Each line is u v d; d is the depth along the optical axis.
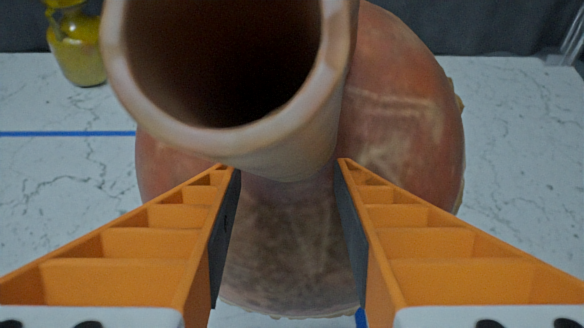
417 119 0.187
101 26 0.063
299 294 0.195
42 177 0.671
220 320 0.543
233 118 0.138
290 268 0.188
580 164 0.734
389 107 0.183
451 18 0.867
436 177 0.191
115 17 0.063
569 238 0.639
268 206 0.180
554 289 0.087
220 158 0.064
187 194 0.133
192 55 0.092
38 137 0.723
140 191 0.214
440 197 0.195
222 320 0.543
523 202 0.678
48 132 0.731
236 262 0.191
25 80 0.813
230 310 0.551
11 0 0.807
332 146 0.143
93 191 0.659
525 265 0.091
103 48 0.063
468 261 0.091
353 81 0.181
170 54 0.081
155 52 0.075
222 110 0.123
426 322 0.072
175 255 0.106
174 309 0.076
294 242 0.183
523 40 0.903
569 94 0.851
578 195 0.691
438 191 0.193
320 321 0.547
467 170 0.715
